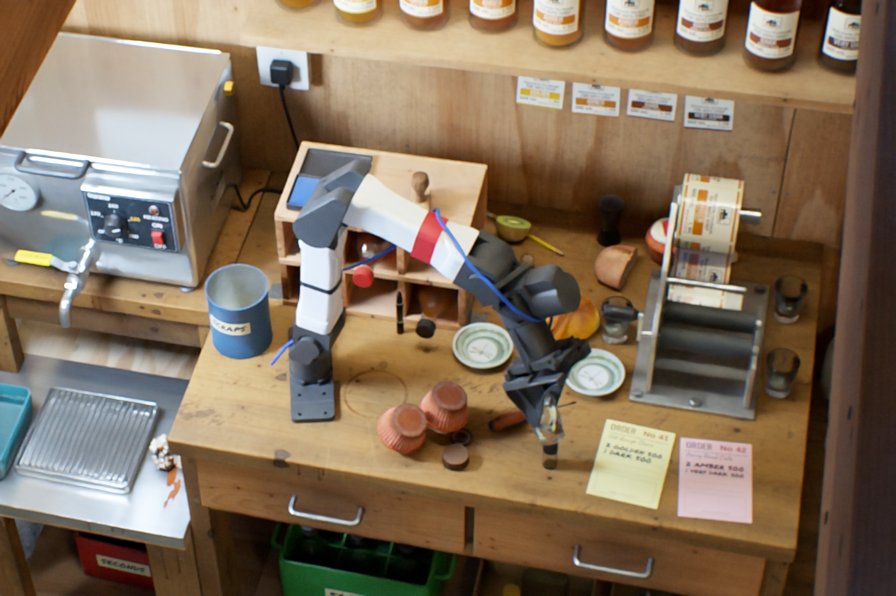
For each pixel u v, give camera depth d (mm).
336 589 3386
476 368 2896
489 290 2533
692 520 2658
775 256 3013
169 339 3154
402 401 2861
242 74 3117
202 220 2993
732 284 2966
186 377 3282
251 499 2919
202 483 2925
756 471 2710
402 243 2568
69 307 2966
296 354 2826
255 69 3100
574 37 2699
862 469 808
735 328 2764
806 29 2700
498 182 3132
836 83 2611
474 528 2810
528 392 2607
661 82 2644
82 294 3090
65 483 3133
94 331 3380
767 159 2933
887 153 948
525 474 2742
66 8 1311
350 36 2777
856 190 1044
